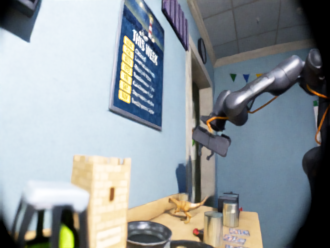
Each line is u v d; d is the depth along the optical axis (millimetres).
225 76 2814
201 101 2516
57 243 163
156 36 1011
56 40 462
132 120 763
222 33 2285
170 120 1138
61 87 472
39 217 217
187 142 1364
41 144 409
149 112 873
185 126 1399
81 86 535
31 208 155
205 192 2220
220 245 524
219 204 835
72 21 514
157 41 1018
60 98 467
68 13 501
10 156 338
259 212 2132
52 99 445
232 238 575
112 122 649
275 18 1885
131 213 673
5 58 336
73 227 241
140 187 779
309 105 1995
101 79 615
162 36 1088
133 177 739
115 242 313
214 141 795
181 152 1275
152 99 911
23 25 375
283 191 2010
